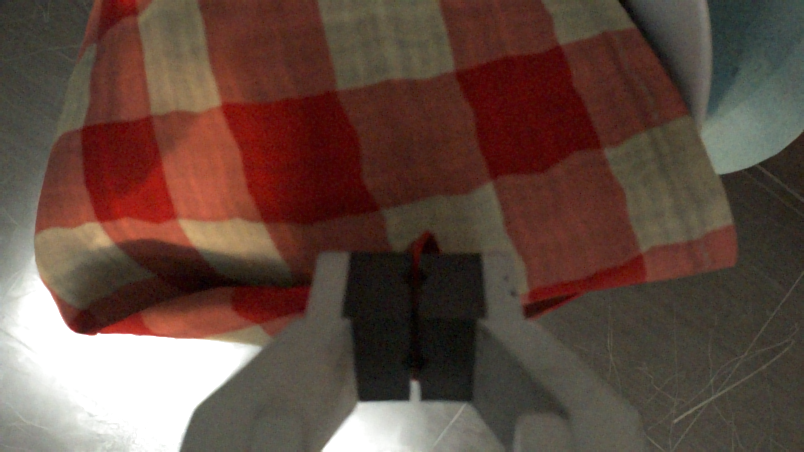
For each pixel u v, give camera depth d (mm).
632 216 119
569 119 121
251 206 119
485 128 119
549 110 121
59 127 147
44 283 143
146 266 145
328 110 114
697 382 267
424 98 117
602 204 119
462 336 96
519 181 119
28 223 254
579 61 123
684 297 262
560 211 119
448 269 103
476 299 97
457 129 118
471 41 120
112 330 138
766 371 267
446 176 118
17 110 248
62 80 247
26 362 262
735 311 263
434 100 118
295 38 113
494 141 119
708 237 120
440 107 118
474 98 119
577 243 120
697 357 265
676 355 265
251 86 114
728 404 269
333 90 114
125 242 138
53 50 245
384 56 115
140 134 130
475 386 101
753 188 256
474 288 99
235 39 114
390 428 268
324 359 91
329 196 115
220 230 125
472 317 94
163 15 122
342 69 114
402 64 116
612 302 262
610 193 119
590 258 120
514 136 119
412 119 117
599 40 125
